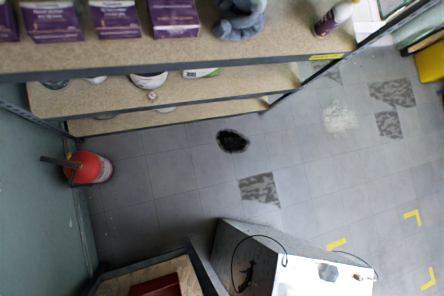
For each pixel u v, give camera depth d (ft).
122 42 2.103
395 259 6.649
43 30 1.782
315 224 5.954
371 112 6.924
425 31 6.669
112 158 4.663
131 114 4.452
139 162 4.811
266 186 5.638
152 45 2.183
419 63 7.645
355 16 7.115
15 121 2.698
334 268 2.819
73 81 3.063
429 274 6.996
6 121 2.525
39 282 2.524
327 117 6.402
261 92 3.910
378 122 6.971
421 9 2.235
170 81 3.457
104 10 1.933
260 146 5.695
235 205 5.352
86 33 2.018
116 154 4.693
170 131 5.066
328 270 2.884
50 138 3.549
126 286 3.946
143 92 3.322
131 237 4.628
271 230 4.946
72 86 3.054
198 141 5.234
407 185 7.081
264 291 2.701
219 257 4.512
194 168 5.147
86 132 4.188
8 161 2.418
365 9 7.278
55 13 1.819
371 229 6.491
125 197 4.666
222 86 3.704
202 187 5.160
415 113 7.504
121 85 3.241
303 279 2.674
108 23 1.932
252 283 2.936
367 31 7.183
